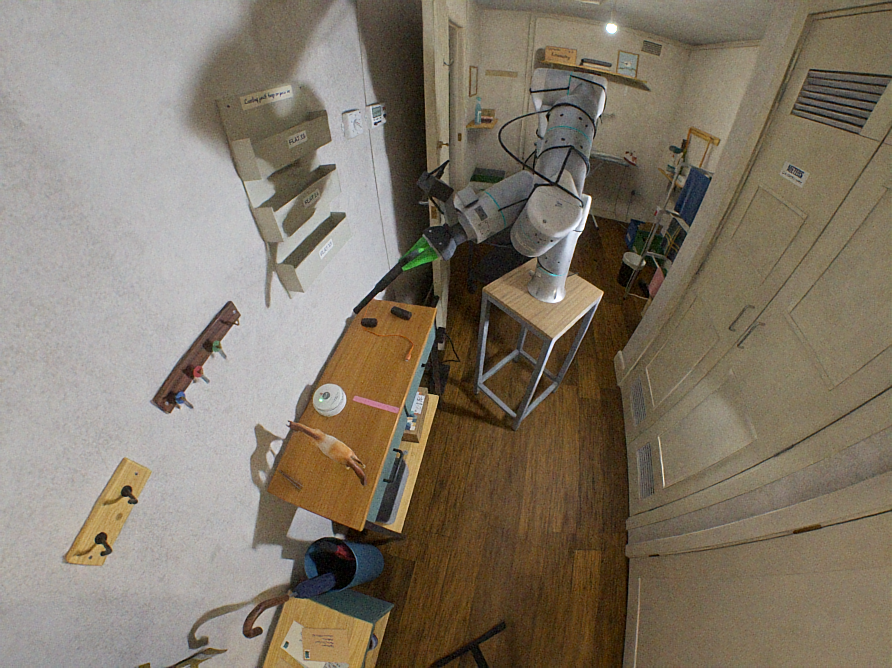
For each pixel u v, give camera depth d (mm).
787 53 401
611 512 1254
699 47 1616
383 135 1037
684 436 985
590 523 1228
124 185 248
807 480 388
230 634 432
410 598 1003
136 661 197
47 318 176
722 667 359
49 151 140
